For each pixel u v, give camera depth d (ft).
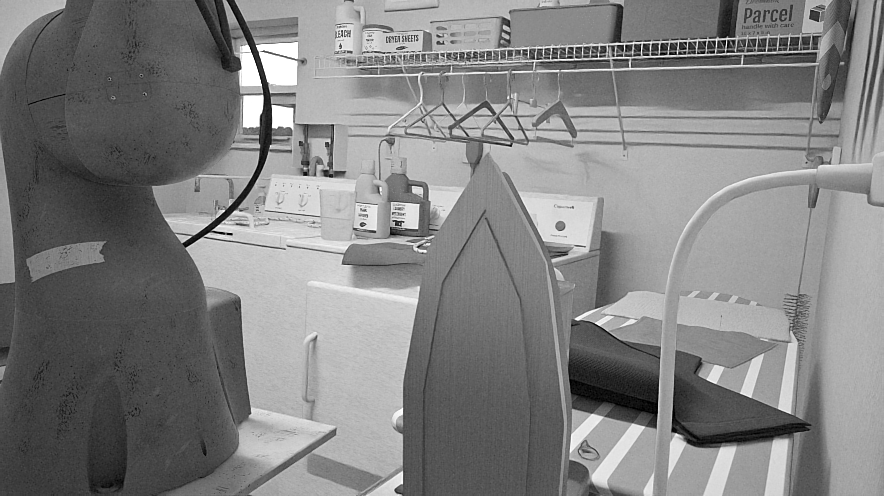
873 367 1.463
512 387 1.351
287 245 6.202
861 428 1.542
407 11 8.585
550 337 1.291
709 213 0.696
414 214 7.136
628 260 7.372
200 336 2.121
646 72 7.121
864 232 2.125
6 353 8.793
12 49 1.881
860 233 2.278
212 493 1.937
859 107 3.326
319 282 5.946
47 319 1.859
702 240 6.961
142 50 1.734
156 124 1.768
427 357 1.449
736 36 5.911
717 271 6.909
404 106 8.717
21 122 1.863
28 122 1.846
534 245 1.280
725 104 6.750
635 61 7.145
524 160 7.913
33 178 1.944
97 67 1.730
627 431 2.213
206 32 1.855
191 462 1.995
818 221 6.409
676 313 0.724
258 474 2.072
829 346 3.300
